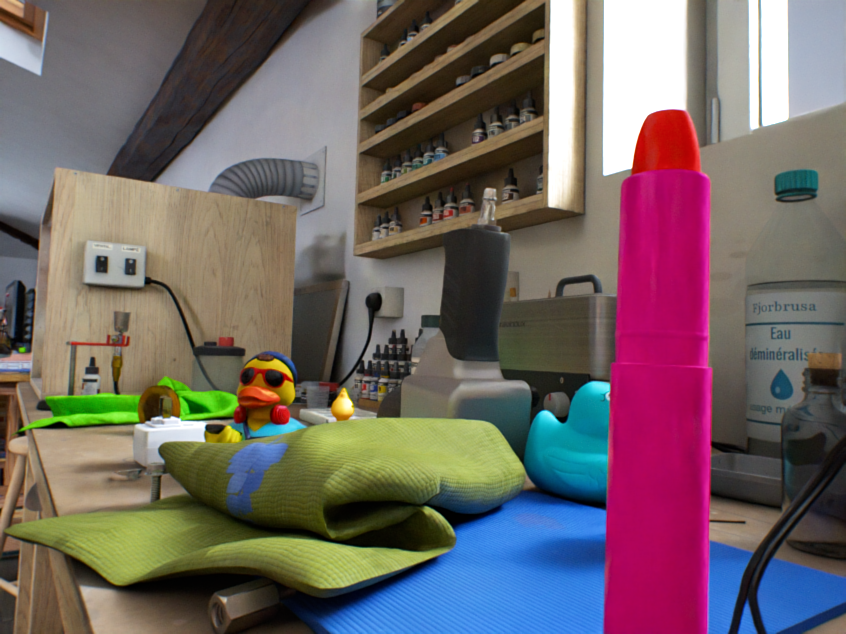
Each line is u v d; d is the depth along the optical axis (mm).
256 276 1269
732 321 704
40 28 2739
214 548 236
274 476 299
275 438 336
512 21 940
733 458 515
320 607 223
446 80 1142
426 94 1206
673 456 85
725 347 709
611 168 883
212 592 245
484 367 468
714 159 734
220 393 863
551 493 421
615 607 88
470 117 1121
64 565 289
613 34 897
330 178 1636
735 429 694
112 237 1126
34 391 1253
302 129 1820
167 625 215
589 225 888
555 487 405
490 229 459
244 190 1573
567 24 889
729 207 715
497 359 474
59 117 3279
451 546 279
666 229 88
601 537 319
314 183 1678
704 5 1028
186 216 1198
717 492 441
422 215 1155
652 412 86
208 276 1216
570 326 562
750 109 926
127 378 1129
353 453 294
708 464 88
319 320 1557
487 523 340
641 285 89
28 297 7151
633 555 86
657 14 957
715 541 333
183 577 260
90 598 236
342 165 1580
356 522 275
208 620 220
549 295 889
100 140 3451
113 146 3489
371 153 1339
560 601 234
